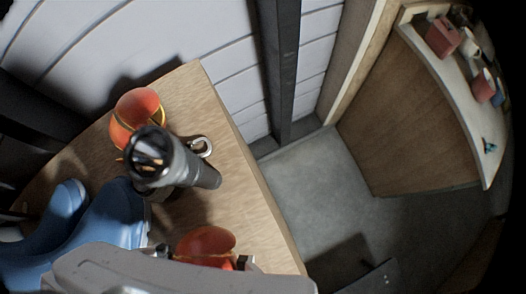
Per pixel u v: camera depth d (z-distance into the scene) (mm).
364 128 906
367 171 1059
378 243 1029
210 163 271
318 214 1144
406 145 638
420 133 536
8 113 188
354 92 815
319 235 1113
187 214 260
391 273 713
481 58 320
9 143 307
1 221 267
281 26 330
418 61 414
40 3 149
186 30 366
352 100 907
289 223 1162
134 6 267
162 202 270
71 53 271
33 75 244
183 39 384
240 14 382
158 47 373
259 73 608
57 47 240
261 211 246
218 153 273
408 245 977
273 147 1123
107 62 338
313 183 1193
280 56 412
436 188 525
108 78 374
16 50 171
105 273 115
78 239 203
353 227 1086
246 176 259
